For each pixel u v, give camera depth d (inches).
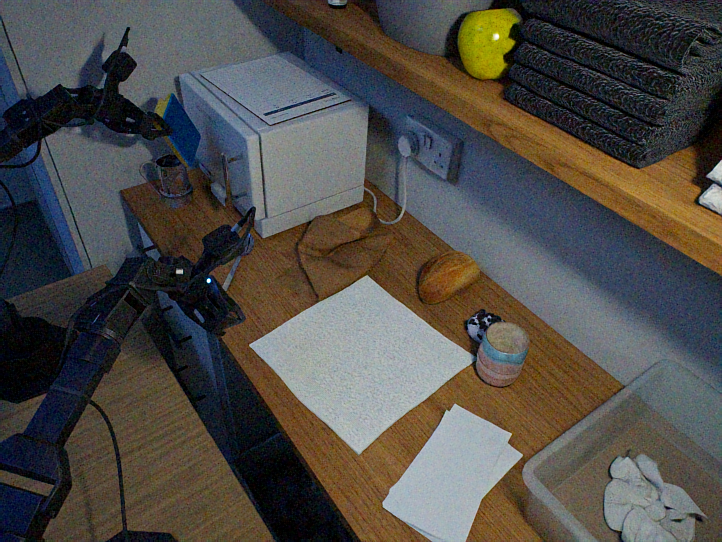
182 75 50.99
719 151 26.26
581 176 24.83
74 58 47.51
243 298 45.27
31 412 45.51
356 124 48.86
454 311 45.30
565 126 26.37
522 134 26.69
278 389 38.91
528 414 38.36
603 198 24.31
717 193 21.98
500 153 42.33
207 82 50.07
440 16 31.15
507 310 45.67
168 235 50.70
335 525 60.63
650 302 36.34
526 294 45.62
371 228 49.63
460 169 46.65
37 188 85.17
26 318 48.64
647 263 35.48
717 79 24.15
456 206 48.81
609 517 32.75
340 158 50.06
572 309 42.11
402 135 47.71
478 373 39.76
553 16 24.70
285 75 51.57
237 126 44.49
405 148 47.95
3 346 46.28
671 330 35.82
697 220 22.03
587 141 25.83
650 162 24.93
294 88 49.63
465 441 35.70
